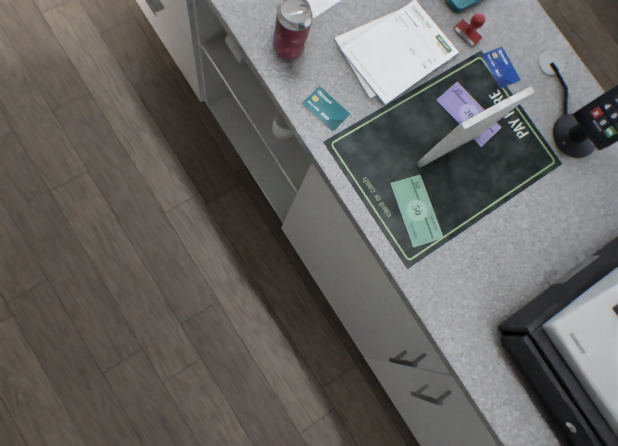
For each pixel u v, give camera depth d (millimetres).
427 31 1072
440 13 1099
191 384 1738
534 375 916
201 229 1850
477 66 1085
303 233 1514
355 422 1788
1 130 1822
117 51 1944
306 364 1805
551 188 1050
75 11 1953
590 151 1074
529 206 1035
